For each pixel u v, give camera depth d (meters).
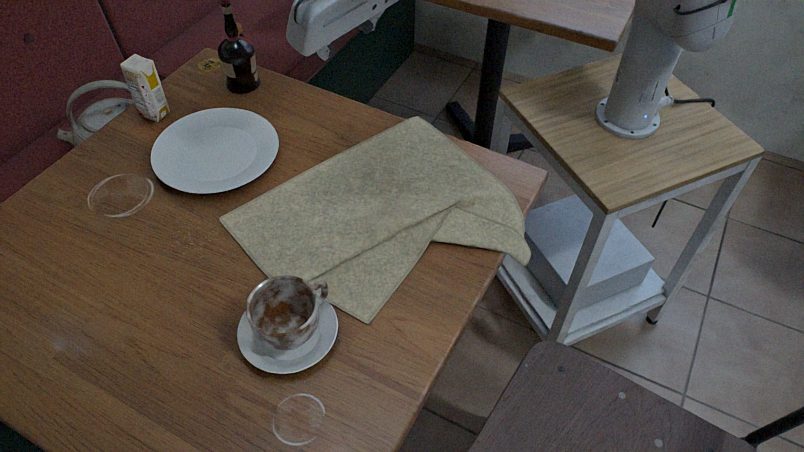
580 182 1.148
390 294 0.827
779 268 1.802
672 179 1.144
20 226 0.901
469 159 0.997
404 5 2.250
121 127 1.043
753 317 1.693
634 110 1.183
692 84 2.096
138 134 1.032
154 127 1.044
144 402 0.728
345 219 0.905
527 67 2.359
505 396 1.051
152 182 0.961
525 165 0.993
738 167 1.203
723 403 1.531
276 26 1.778
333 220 0.909
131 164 0.986
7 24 1.317
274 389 0.740
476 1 1.315
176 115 1.065
